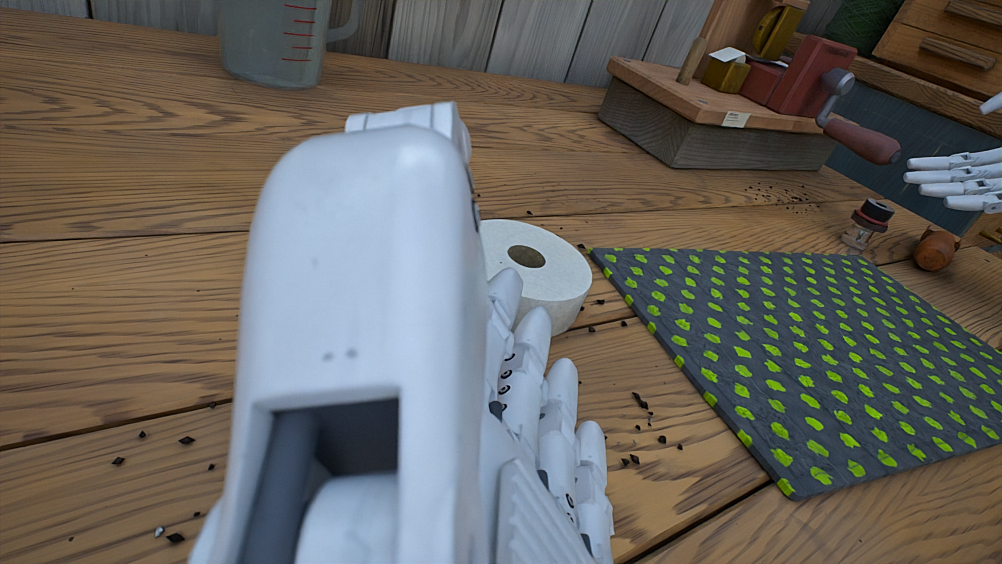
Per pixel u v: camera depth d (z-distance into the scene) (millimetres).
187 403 195
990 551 245
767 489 238
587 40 767
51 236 243
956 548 241
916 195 769
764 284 398
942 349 392
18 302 209
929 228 577
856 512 241
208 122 372
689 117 537
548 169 475
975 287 536
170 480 171
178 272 246
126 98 367
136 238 257
